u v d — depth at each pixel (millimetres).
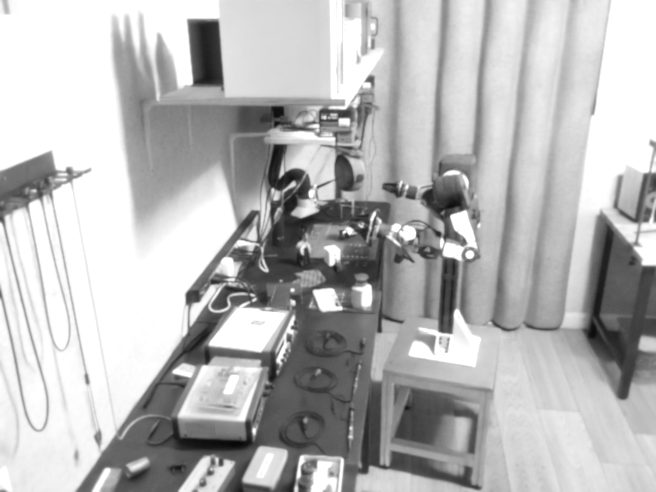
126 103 1472
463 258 2027
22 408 1118
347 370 1701
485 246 3290
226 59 1412
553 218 3193
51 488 1222
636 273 3323
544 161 3138
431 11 2916
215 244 2190
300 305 2066
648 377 2996
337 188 3373
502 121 3039
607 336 3109
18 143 1076
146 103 1552
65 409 1261
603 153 3108
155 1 1610
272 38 1380
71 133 1241
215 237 2186
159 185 1683
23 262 1103
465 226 2013
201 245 2043
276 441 1430
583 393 2913
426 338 2468
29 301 1126
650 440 2599
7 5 1031
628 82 2966
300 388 1624
